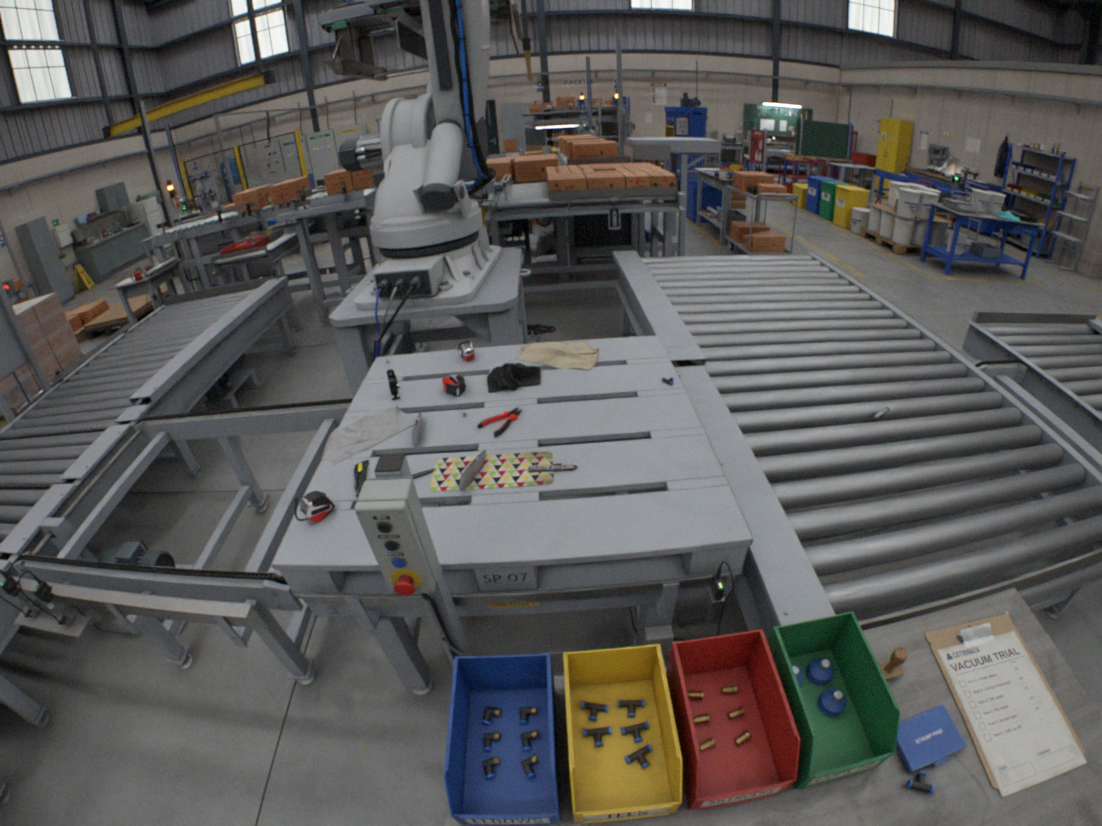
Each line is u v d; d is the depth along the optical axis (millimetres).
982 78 6550
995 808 478
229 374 3298
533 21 10747
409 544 828
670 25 10810
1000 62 5975
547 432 1536
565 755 685
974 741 576
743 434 1760
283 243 4241
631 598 1288
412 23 3007
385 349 3358
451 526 1225
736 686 738
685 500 1250
